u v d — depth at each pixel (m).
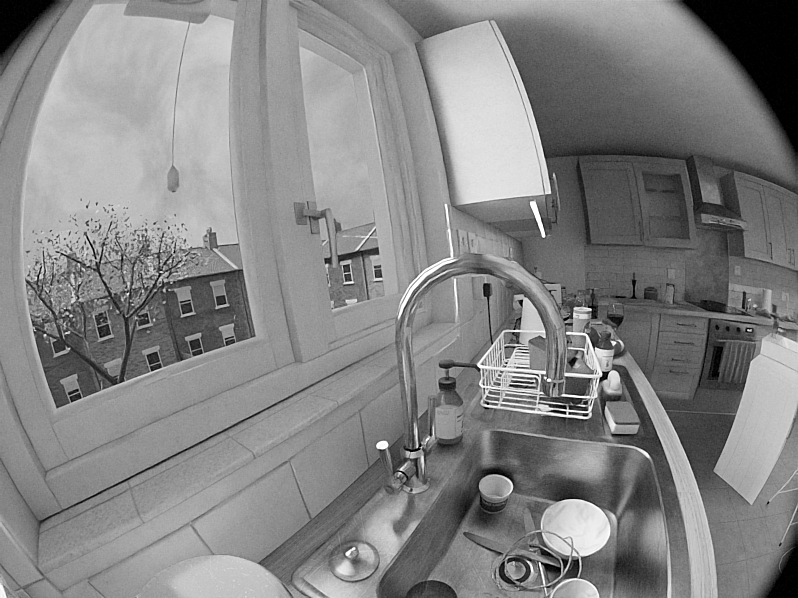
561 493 0.469
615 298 1.859
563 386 0.250
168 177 0.258
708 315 1.040
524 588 0.312
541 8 0.327
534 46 0.575
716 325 0.992
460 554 0.424
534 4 0.319
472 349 0.966
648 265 1.652
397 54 0.596
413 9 0.478
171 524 0.216
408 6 0.463
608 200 1.531
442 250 0.781
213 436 0.356
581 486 0.438
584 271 2.088
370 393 0.493
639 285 1.764
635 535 0.260
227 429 0.375
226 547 0.260
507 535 0.438
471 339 0.948
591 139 1.350
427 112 0.649
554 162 1.896
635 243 1.497
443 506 0.412
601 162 1.434
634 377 0.597
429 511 0.370
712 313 1.010
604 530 0.323
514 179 0.633
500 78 0.515
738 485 0.467
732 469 0.558
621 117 0.899
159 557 0.190
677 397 1.356
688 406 1.320
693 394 1.244
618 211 1.509
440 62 0.584
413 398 0.377
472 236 0.901
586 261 2.042
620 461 0.380
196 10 0.158
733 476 0.534
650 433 0.370
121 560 0.159
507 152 0.613
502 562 0.381
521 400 0.645
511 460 0.533
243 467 0.295
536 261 2.353
